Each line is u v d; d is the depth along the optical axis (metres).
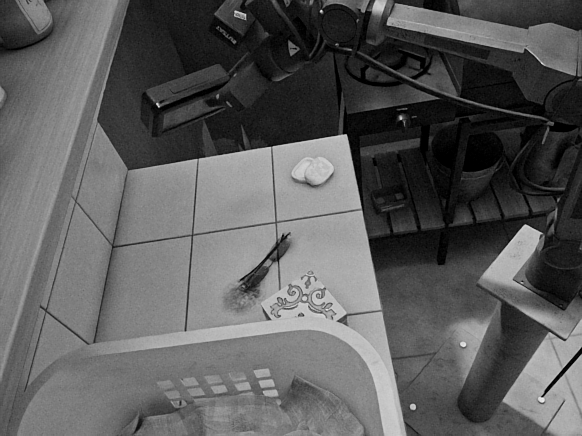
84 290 0.851
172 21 1.621
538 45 0.495
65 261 0.804
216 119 1.976
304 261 0.891
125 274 0.940
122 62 1.194
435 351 1.556
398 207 1.589
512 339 0.925
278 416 0.675
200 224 0.986
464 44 0.514
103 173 0.992
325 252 0.896
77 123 0.471
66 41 0.574
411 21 0.523
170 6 1.579
